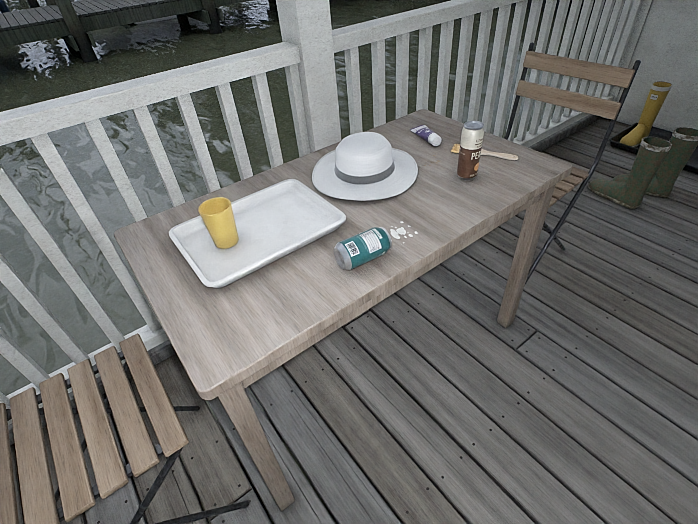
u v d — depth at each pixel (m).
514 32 1.955
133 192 1.222
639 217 2.130
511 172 1.169
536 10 1.950
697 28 2.412
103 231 1.226
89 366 1.068
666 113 2.722
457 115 1.981
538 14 1.972
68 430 0.937
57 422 0.953
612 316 1.657
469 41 1.775
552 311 1.696
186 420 1.430
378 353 1.592
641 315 1.652
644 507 1.149
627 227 2.072
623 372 1.467
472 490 1.209
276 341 0.767
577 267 1.880
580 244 1.997
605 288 1.773
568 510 1.155
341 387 1.491
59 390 1.018
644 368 1.474
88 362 1.078
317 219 1.047
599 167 2.520
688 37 2.462
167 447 0.893
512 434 1.325
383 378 1.508
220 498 1.234
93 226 1.201
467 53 1.805
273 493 1.102
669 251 1.923
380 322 1.707
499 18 1.855
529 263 1.430
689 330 1.596
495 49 1.938
